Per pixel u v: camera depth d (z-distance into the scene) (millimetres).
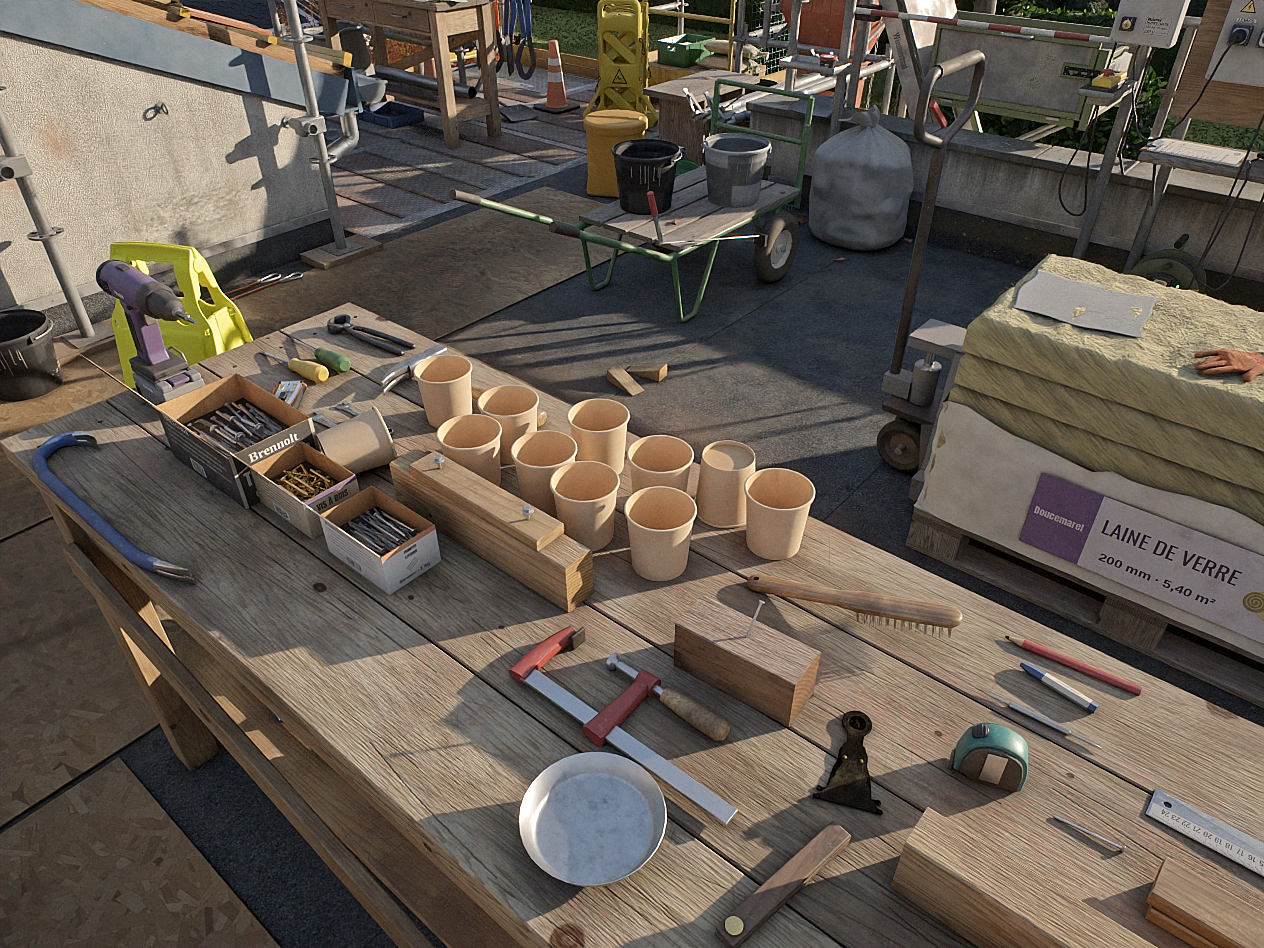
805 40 6075
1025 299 2192
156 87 3480
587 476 1277
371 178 5237
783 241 3960
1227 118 3319
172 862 1763
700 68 6975
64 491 1338
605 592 1189
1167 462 1993
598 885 823
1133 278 2313
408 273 4092
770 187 4013
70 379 3306
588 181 4950
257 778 1328
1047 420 2130
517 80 7266
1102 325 2087
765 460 2902
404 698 1044
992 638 1121
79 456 1445
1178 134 3461
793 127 4621
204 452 1334
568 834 888
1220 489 1935
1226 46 3097
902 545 2558
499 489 1212
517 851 888
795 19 4642
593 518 1214
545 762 972
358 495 1256
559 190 5032
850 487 2779
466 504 1199
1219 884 860
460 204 4871
